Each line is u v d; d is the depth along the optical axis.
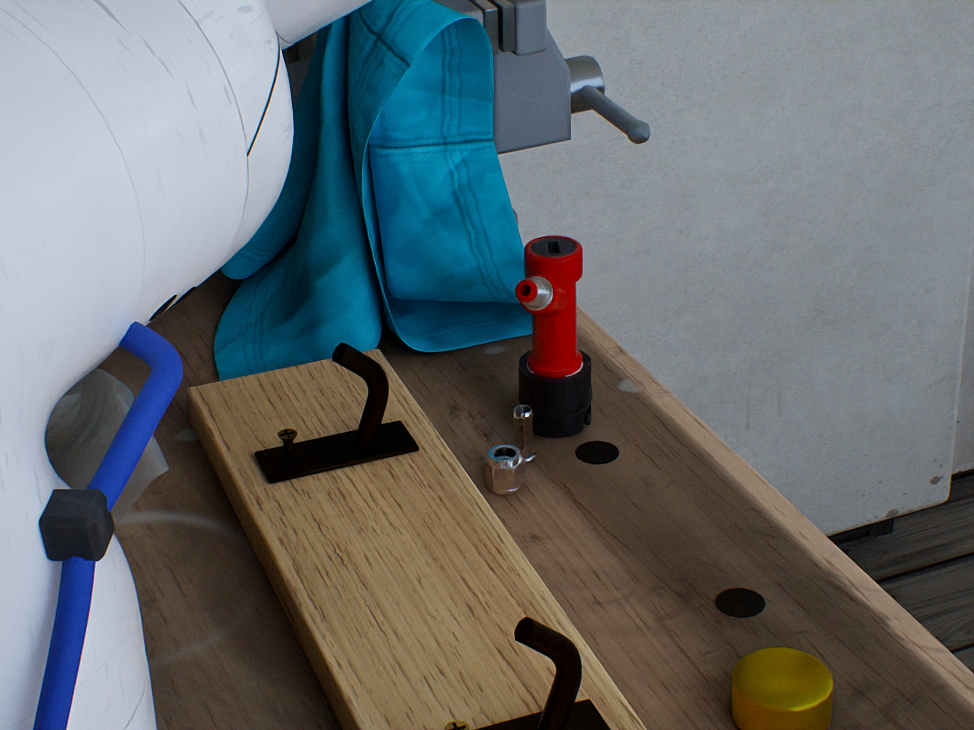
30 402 0.399
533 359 0.867
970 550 2.321
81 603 0.413
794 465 2.067
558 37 1.732
